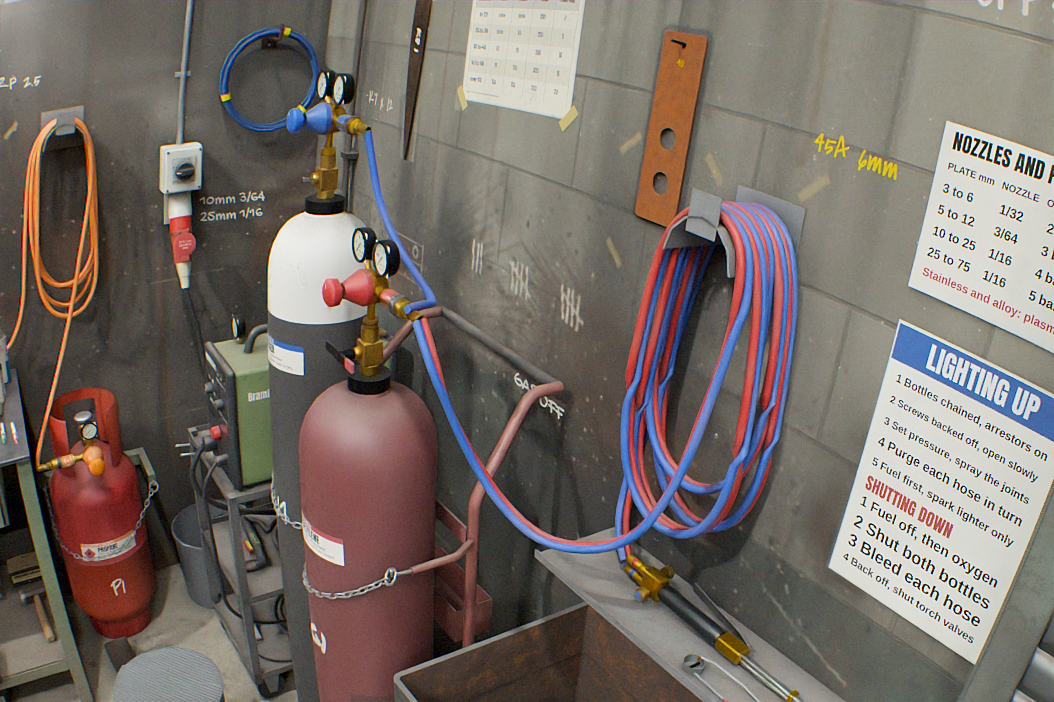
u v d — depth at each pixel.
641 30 1.433
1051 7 0.907
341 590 1.621
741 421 1.327
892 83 1.114
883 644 1.355
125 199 2.174
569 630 1.886
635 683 1.836
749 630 1.569
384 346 2.201
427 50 1.959
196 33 2.075
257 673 2.309
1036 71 0.953
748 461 1.400
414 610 1.714
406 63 2.045
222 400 1.992
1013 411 1.102
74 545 2.222
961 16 1.005
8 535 2.304
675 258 1.365
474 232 1.955
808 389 1.360
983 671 1.114
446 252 2.062
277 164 2.485
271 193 2.519
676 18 1.368
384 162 2.222
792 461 1.417
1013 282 1.058
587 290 1.700
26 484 1.795
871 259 1.218
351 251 1.608
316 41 2.360
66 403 2.222
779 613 1.512
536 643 1.830
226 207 2.432
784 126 1.269
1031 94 0.968
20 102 1.778
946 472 1.202
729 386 1.483
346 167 2.336
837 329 1.293
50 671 2.035
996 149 1.025
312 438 1.508
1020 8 0.939
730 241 1.232
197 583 2.641
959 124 1.058
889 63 1.107
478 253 1.958
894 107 1.123
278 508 1.863
